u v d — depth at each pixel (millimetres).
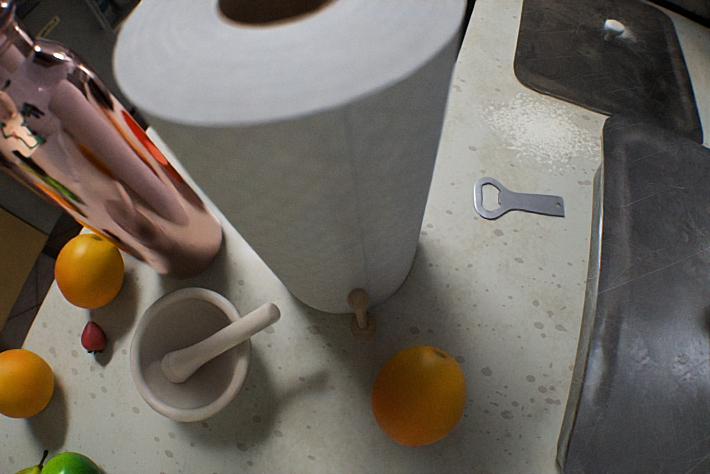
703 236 228
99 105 162
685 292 212
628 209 244
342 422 258
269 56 94
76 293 263
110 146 175
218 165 104
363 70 89
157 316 262
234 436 257
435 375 208
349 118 90
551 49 408
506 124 360
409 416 201
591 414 186
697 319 202
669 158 260
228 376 262
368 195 129
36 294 1317
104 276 275
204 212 291
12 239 1021
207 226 294
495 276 296
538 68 394
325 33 97
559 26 429
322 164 104
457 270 301
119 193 193
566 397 248
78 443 255
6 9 105
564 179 329
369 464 243
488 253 305
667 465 165
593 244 278
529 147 347
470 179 336
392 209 151
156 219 230
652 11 444
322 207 126
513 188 329
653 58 398
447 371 212
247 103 87
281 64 92
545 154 342
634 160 262
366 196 129
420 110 106
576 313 275
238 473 244
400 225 174
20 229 1046
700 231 230
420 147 126
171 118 88
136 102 92
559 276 290
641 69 389
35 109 130
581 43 412
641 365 196
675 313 207
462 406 211
